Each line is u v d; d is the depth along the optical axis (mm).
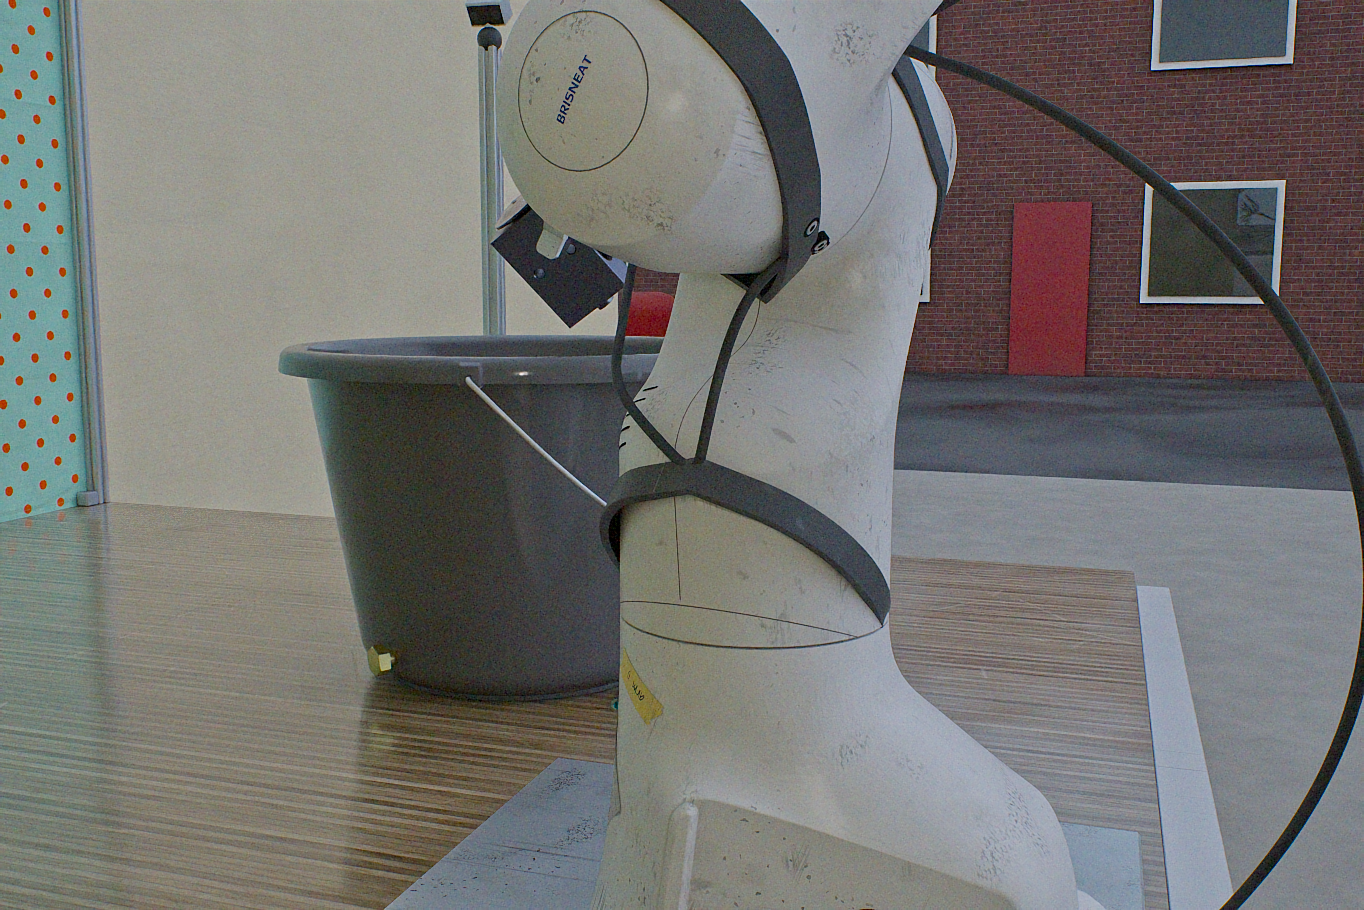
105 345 1842
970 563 1331
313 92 2288
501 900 573
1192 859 656
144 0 1886
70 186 1632
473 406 816
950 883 459
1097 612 1134
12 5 1538
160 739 818
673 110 384
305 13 2255
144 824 690
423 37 2636
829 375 489
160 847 662
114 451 1868
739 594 471
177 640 1044
